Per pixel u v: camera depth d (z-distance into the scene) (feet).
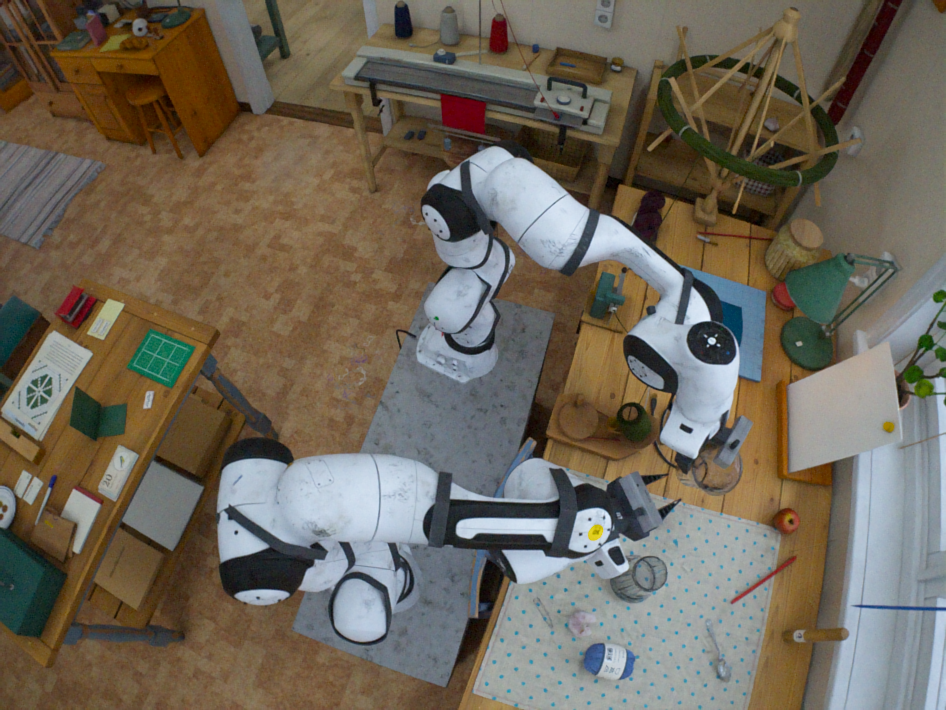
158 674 5.251
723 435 2.658
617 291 4.345
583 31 6.639
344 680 5.323
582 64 6.788
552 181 2.588
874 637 2.837
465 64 6.411
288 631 5.587
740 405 4.229
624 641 3.374
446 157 7.165
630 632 3.403
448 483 2.072
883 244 4.069
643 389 4.331
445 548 4.065
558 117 5.804
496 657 3.357
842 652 2.818
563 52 6.884
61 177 9.566
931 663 2.439
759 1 5.347
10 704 4.834
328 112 9.998
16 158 10.084
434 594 3.888
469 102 6.206
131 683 5.168
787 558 3.584
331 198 8.834
